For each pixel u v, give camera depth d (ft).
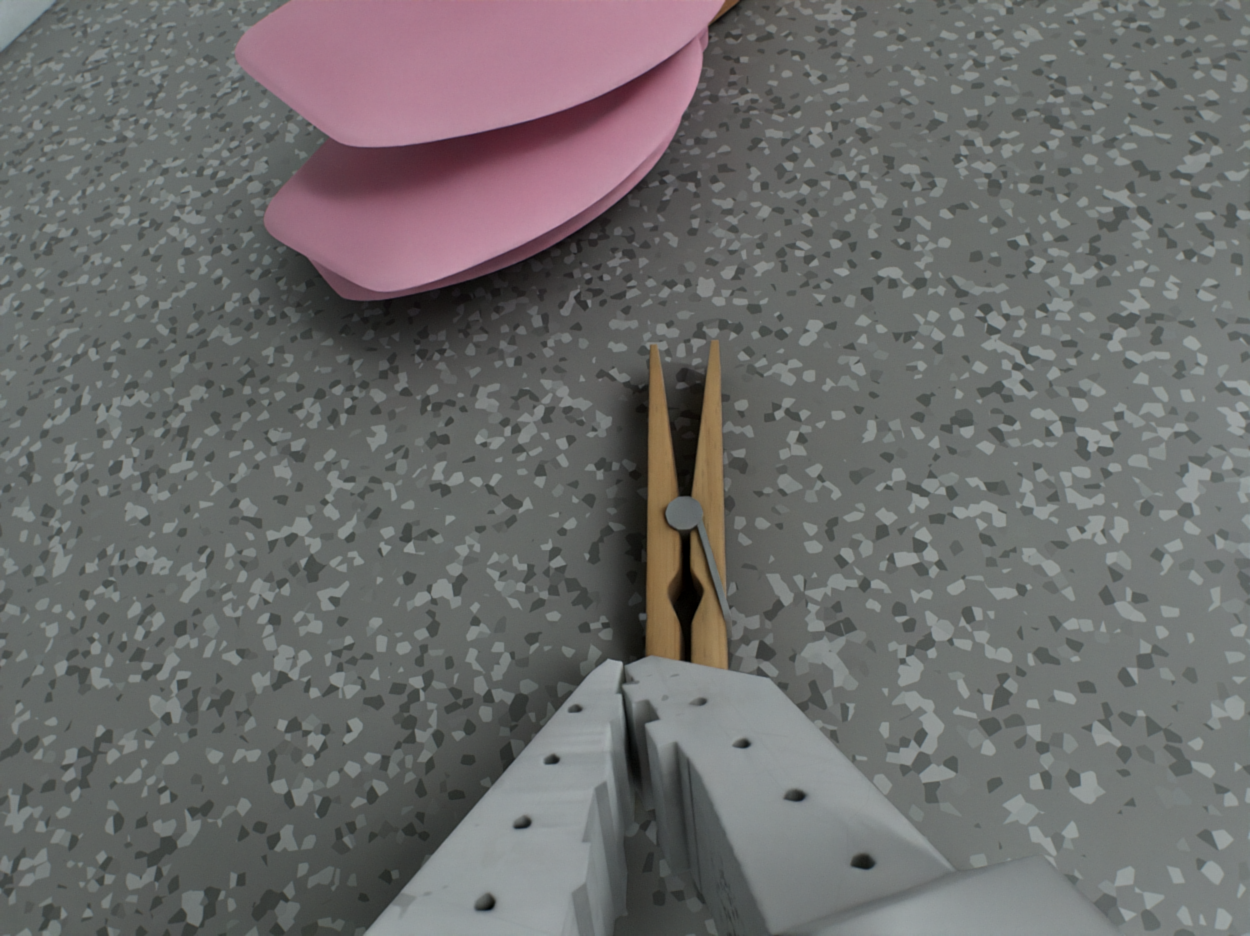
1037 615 0.412
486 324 0.549
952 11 0.611
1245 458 0.430
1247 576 0.405
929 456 0.458
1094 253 0.500
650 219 0.567
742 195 0.564
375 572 0.480
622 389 0.509
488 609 0.459
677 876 0.386
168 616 0.489
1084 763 0.380
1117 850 0.363
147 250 0.633
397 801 0.421
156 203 0.656
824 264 0.527
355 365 0.551
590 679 0.339
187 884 0.419
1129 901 0.354
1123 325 0.475
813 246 0.535
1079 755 0.382
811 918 0.203
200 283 0.608
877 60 0.600
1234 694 0.383
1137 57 0.563
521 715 0.430
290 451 0.528
